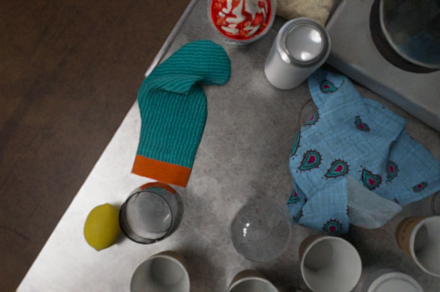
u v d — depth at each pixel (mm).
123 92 1565
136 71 1568
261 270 651
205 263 652
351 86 635
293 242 653
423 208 654
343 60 604
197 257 652
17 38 1573
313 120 639
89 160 1557
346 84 631
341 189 629
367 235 653
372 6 601
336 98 630
